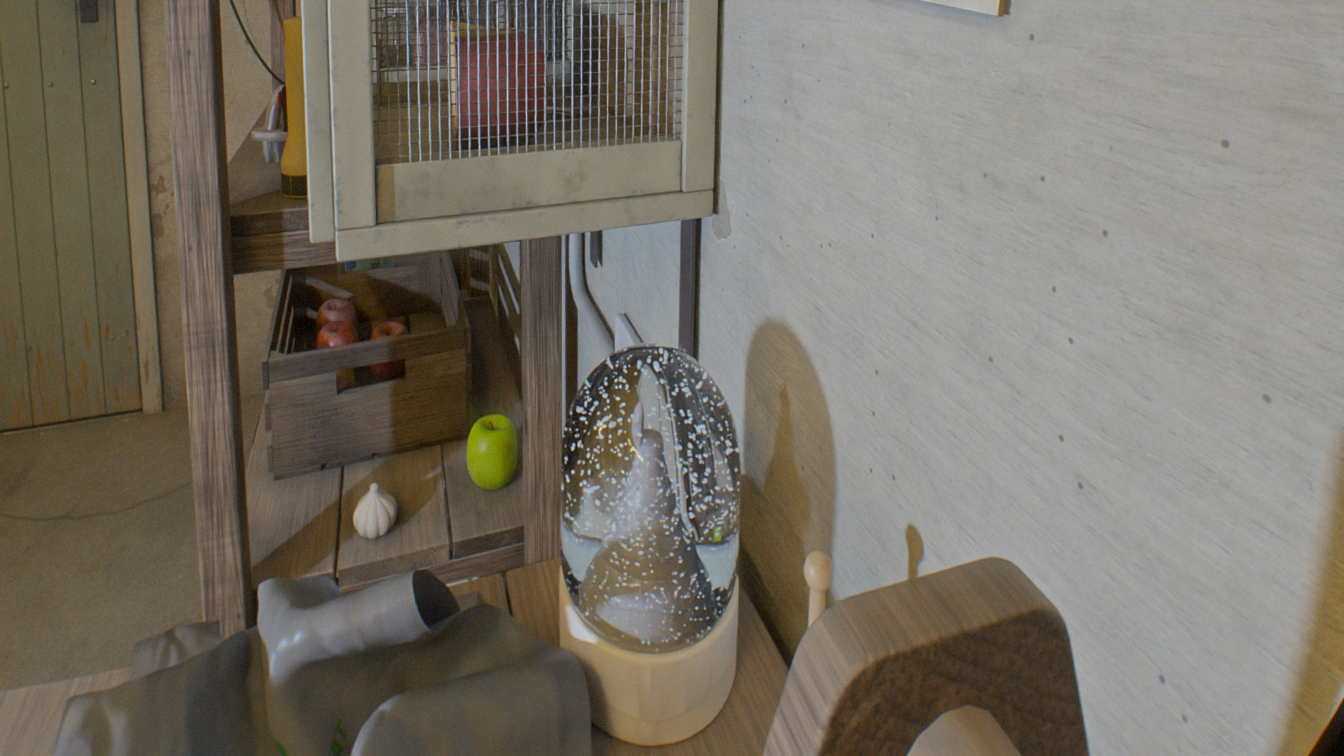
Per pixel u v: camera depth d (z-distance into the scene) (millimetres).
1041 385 258
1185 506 211
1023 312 265
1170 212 214
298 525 941
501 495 1002
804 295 407
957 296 297
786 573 433
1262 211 190
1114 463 232
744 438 482
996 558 138
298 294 1358
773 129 436
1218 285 201
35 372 1947
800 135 408
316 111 439
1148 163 220
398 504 981
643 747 346
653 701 342
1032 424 262
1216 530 202
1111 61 231
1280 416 187
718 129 508
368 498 931
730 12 487
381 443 1066
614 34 693
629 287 711
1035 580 262
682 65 495
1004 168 273
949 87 299
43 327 1943
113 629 1402
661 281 625
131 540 1613
